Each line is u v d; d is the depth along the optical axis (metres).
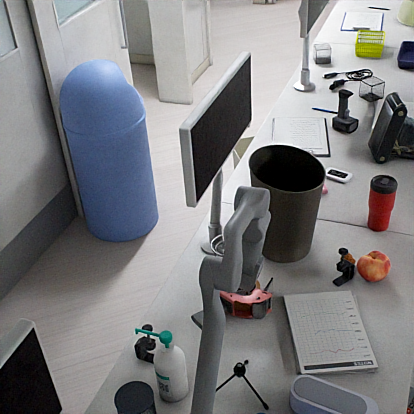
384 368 1.464
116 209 3.439
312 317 1.590
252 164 1.758
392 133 2.125
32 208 3.341
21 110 3.103
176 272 1.792
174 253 3.474
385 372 1.455
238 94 1.660
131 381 1.356
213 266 1.147
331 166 2.214
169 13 4.583
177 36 4.675
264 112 4.834
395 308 1.622
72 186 3.656
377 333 1.555
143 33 5.606
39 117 3.258
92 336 2.992
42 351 0.933
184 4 4.545
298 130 2.439
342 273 1.746
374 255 1.693
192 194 1.468
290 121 2.505
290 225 1.676
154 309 1.673
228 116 1.610
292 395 1.342
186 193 1.473
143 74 5.599
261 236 1.347
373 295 1.667
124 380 1.482
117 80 3.089
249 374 1.474
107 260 3.459
